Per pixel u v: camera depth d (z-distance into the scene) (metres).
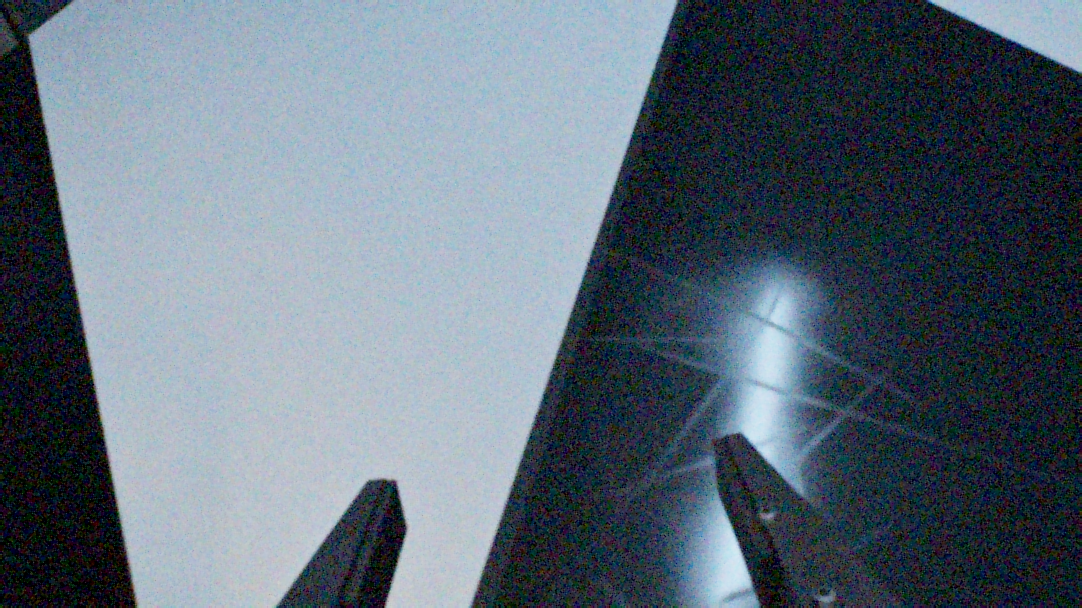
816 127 0.567
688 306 0.467
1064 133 0.534
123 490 0.423
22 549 0.406
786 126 0.572
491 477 0.404
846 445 0.395
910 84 0.589
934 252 0.475
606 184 0.550
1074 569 0.343
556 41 0.686
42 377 0.485
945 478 0.377
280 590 0.376
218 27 0.773
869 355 0.430
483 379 0.447
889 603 0.092
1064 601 0.335
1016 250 0.469
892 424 0.400
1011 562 0.348
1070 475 0.372
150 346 0.493
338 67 0.697
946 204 0.501
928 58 0.609
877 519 0.367
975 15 0.642
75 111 0.695
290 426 0.440
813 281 0.470
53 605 0.383
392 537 0.132
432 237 0.533
